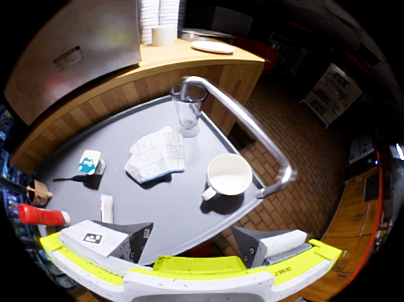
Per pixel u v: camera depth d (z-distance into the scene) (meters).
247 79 0.552
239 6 2.147
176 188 0.265
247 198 0.270
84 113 0.258
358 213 0.469
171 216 0.232
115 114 0.345
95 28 0.096
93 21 0.074
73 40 0.081
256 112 1.701
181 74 0.358
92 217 0.191
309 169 1.313
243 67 0.456
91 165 0.211
